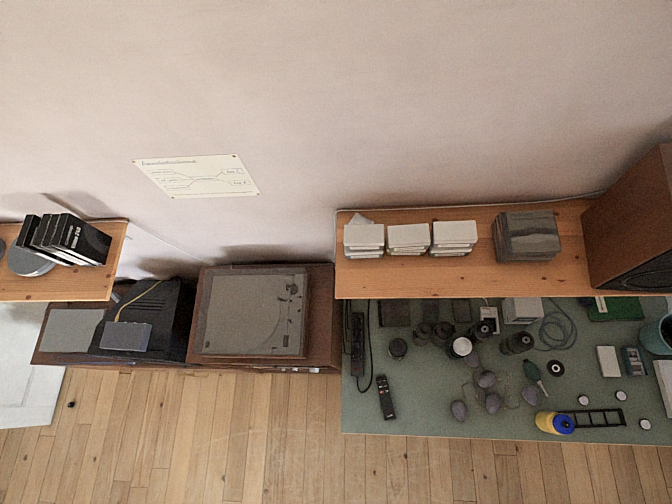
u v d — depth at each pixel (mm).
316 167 995
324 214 1255
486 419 1480
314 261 1704
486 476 2031
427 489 2046
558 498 1954
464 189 1082
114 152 954
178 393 2420
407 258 1117
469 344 1380
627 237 865
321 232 1395
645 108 767
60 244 1081
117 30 629
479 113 791
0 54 680
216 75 713
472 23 602
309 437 2220
